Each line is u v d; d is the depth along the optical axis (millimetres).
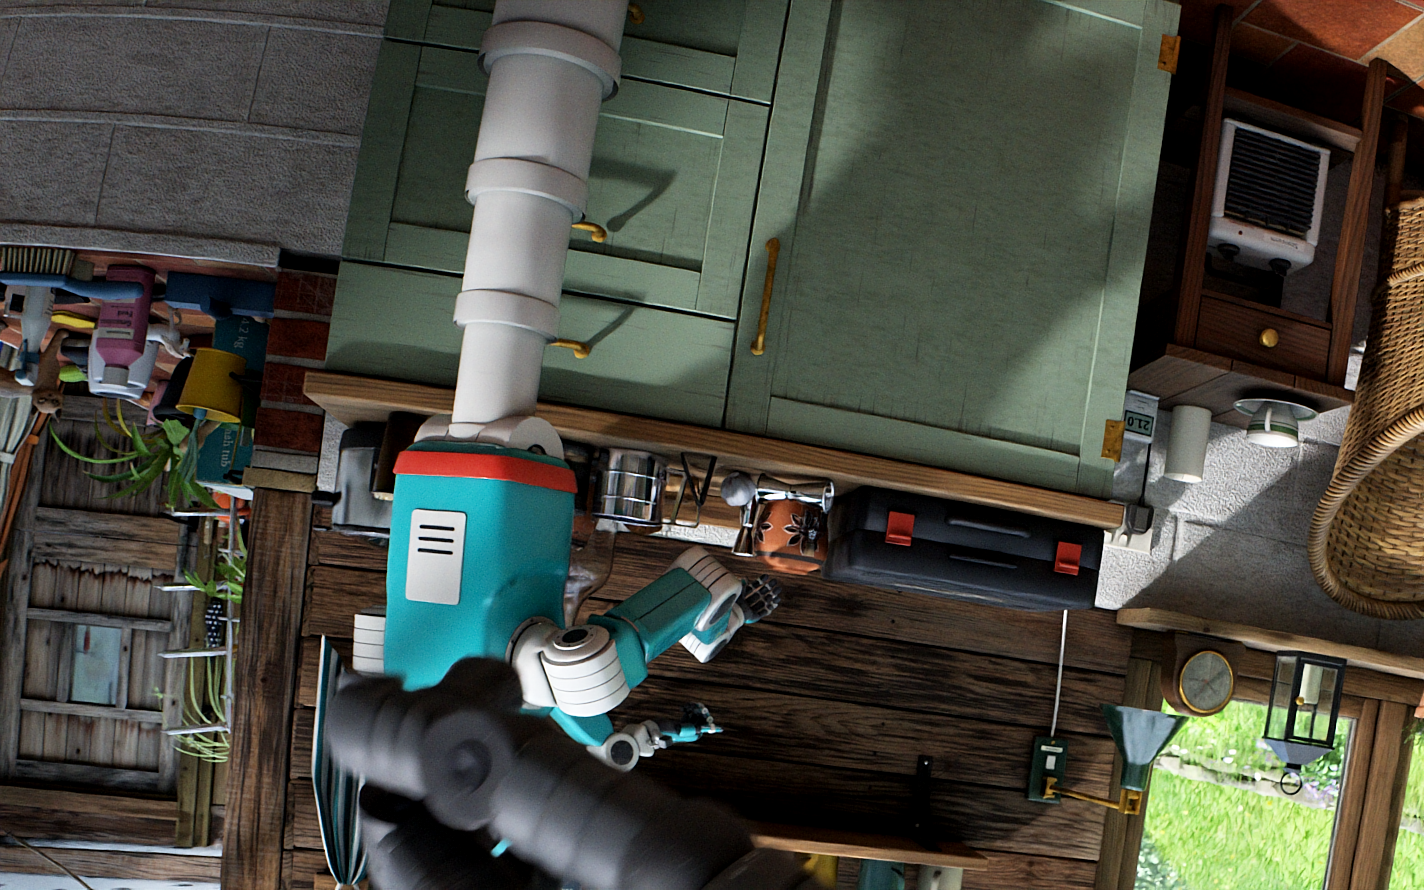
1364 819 2745
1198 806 11403
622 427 1701
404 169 1586
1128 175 1851
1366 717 2716
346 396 1594
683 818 155
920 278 1804
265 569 2047
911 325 1813
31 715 4769
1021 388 1873
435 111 1583
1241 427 2450
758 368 1758
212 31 1861
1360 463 2150
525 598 1464
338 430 2041
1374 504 2482
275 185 1946
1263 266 2201
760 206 1718
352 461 1763
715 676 2291
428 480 1416
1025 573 1942
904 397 1829
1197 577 2510
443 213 1612
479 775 157
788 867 156
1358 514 2467
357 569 2093
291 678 2090
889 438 1825
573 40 1338
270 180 1942
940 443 1847
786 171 1719
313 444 2034
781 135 1708
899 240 1786
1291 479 2535
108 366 2002
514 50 1334
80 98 1817
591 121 1405
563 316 1674
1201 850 13145
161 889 4180
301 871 2147
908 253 1793
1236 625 2379
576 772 156
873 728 2386
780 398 1774
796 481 1914
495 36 1331
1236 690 2622
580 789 156
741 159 1699
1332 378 2131
